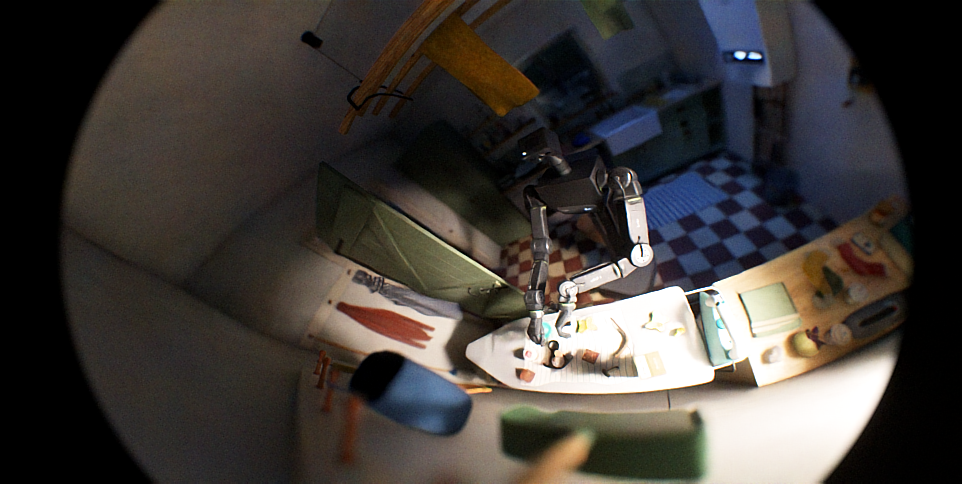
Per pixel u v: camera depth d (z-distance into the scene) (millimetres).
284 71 338
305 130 758
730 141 994
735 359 232
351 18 327
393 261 1095
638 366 345
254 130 433
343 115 971
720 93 736
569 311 588
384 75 442
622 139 1379
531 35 1112
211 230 486
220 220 526
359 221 721
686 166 1449
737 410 142
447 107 1832
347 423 107
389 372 347
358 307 1075
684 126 1121
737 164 982
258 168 615
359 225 752
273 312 738
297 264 954
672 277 1113
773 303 269
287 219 983
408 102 1691
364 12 334
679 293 490
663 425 133
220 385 96
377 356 338
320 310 945
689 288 977
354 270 1231
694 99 894
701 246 1042
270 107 422
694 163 1383
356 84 785
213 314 377
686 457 50
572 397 855
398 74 496
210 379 90
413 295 1385
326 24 283
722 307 304
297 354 580
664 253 1258
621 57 1099
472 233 2594
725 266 838
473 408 514
